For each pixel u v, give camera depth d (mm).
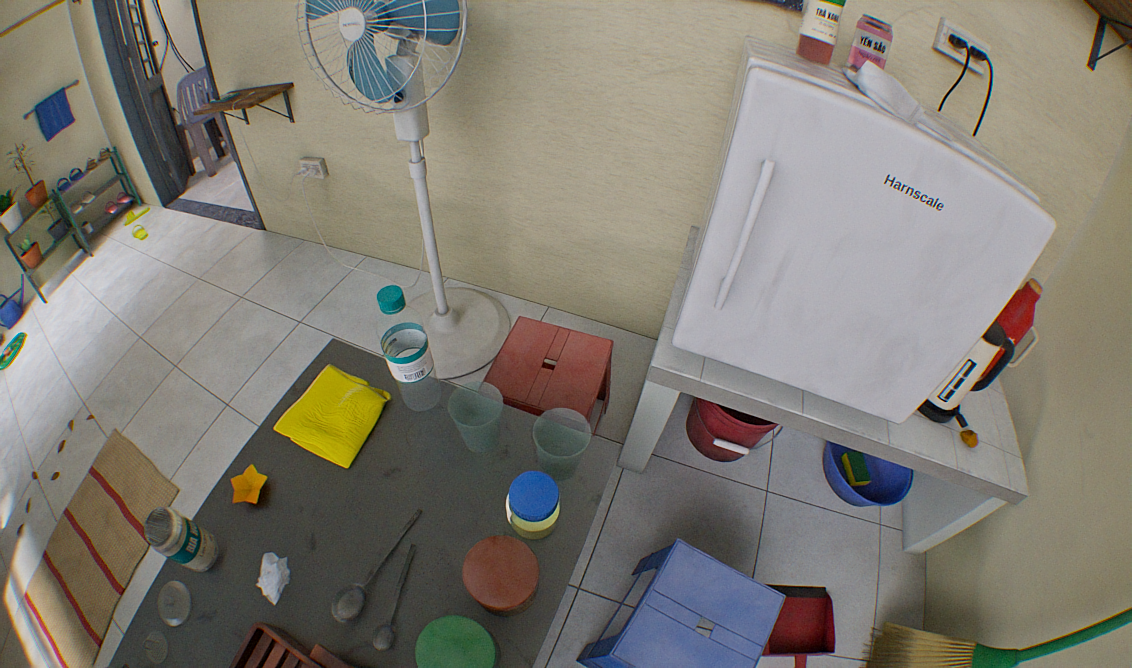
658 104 845
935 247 384
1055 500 444
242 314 1424
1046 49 283
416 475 582
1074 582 304
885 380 554
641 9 695
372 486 567
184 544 399
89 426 1040
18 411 1018
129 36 1270
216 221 1912
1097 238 389
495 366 943
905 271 428
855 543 913
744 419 1175
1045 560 413
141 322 1399
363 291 1502
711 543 946
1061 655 248
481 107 1009
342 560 494
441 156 1170
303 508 536
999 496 562
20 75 861
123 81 1412
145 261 1709
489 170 1150
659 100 837
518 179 1139
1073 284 485
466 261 1456
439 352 1271
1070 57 245
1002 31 336
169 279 1589
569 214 1163
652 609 620
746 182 458
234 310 1439
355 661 410
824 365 593
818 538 934
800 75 381
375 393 653
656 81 806
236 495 520
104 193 1981
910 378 528
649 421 892
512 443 621
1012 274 336
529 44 839
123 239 1904
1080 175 384
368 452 601
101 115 1649
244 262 1643
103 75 1343
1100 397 369
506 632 450
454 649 356
